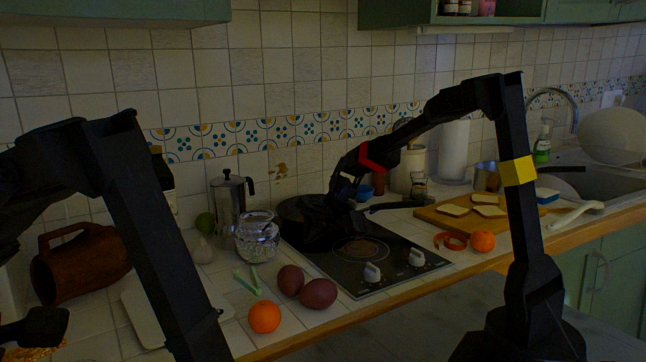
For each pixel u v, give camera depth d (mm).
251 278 965
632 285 1499
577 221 1238
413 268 980
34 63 969
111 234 924
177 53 1115
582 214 1287
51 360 734
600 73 2159
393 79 1504
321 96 1370
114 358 728
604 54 2135
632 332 1581
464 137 1553
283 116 1316
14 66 954
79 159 331
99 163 325
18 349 747
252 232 995
